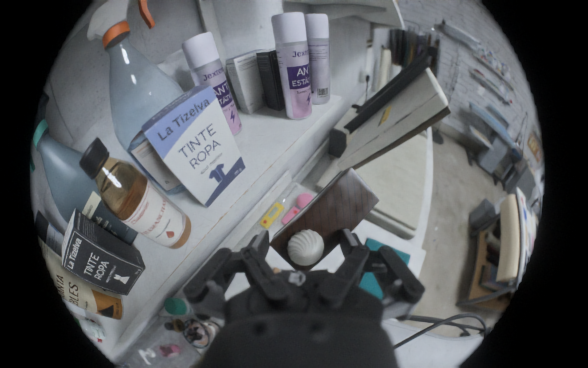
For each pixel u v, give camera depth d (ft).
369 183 1.887
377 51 3.680
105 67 0.251
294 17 0.432
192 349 0.767
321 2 0.841
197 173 0.458
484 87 2.562
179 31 0.472
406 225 1.475
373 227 1.567
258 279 0.244
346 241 0.418
